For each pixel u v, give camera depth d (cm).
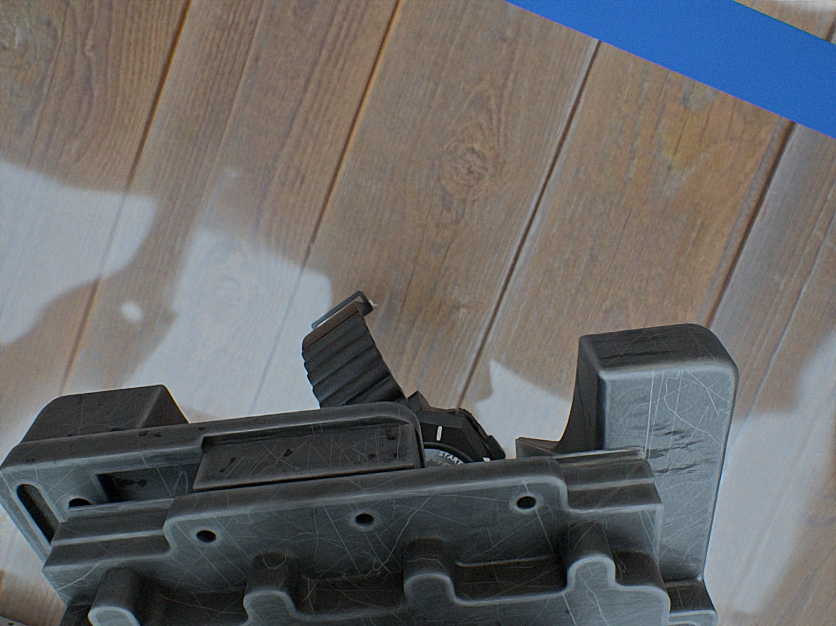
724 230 28.6
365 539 8.5
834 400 29.6
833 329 29.2
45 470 9.3
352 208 28.1
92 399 10.4
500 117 27.8
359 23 27.2
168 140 27.6
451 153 27.9
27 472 9.3
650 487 8.5
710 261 28.7
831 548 30.4
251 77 27.4
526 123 27.9
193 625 8.6
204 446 9.3
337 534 8.4
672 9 27.5
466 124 27.8
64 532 9.1
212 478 8.8
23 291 28.2
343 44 27.3
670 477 10.7
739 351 29.2
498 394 29.2
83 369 28.6
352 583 8.8
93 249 28.0
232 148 27.7
